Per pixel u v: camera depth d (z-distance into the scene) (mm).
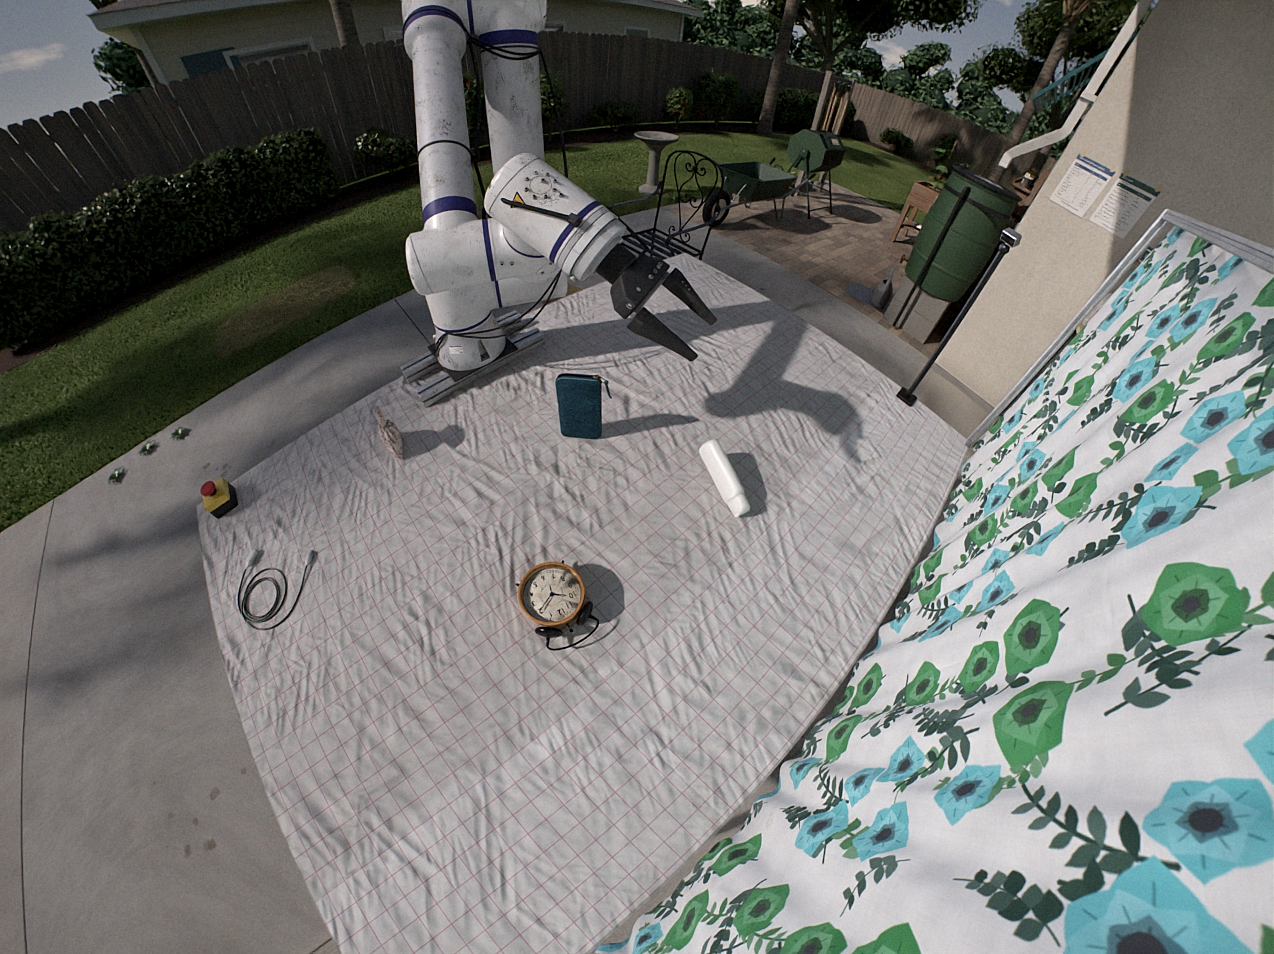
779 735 614
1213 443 201
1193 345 288
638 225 3453
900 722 401
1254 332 203
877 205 5111
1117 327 510
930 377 2515
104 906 573
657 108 6920
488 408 998
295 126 3401
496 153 696
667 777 568
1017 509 527
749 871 378
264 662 580
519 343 1092
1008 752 230
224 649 575
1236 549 147
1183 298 338
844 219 4335
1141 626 194
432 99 467
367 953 348
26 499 1315
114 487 1471
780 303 2818
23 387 1854
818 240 3721
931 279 2399
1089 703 187
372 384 2060
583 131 6204
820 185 4904
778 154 6367
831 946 204
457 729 581
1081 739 177
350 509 799
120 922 564
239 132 3003
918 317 2683
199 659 1107
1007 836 174
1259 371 182
